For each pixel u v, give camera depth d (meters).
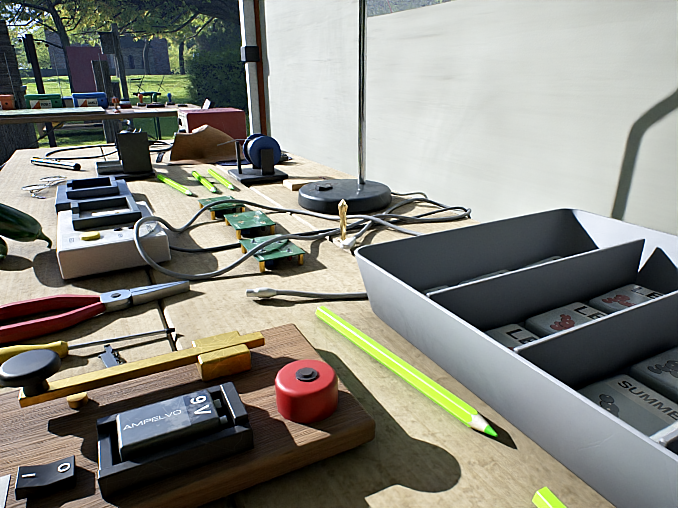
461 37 0.806
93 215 0.556
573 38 0.624
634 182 0.579
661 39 0.527
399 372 0.308
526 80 0.704
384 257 0.396
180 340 0.359
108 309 0.399
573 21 0.620
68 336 0.366
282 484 0.233
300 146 1.496
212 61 13.097
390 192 0.715
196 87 14.075
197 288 0.445
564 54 0.639
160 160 1.095
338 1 1.136
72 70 8.089
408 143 0.995
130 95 21.511
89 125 7.788
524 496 0.225
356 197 0.669
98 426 0.230
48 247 0.547
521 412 0.251
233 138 1.254
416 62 0.926
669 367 0.295
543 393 0.228
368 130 1.133
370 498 0.225
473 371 0.279
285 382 0.250
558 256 0.471
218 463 0.222
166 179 0.860
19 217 0.521
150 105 2.791
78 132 8.286
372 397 0.294
